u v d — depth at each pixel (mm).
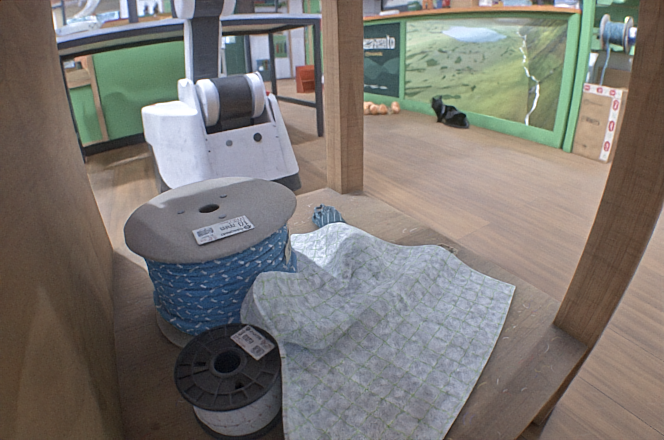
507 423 275
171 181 1074
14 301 160
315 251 559
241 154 1045
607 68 1620
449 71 2456
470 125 2421
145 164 1770
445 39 2377
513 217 1074
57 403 166
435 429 276
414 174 1455
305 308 392
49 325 203
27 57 259
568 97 1729
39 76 300
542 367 329
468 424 281
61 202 323
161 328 396
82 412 198
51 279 236
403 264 515
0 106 189
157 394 315
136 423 280
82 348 255
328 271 500
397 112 2797
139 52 1991
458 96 2465
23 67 246
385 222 654
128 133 2175
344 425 287
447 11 2205
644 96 231
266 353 299
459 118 2308
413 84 2831
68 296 266
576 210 1109
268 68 6886
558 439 406
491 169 1513
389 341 380
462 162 1605
